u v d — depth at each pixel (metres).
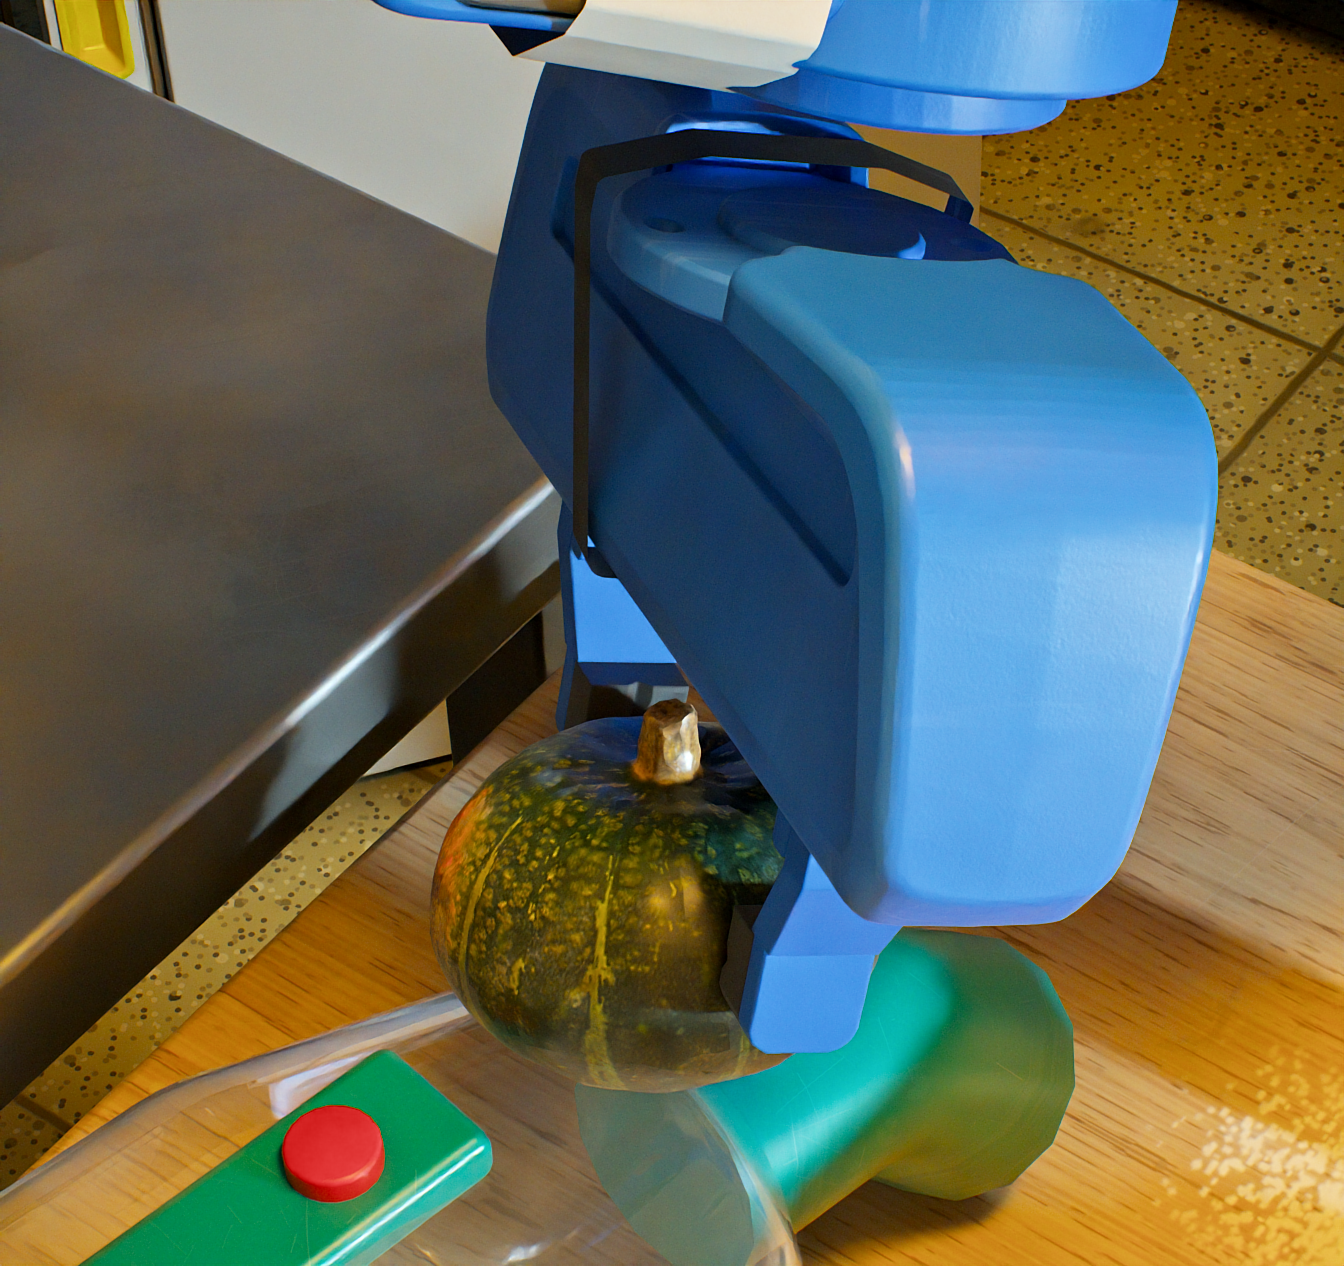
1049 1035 0.689
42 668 0.808
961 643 0.456
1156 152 2.379
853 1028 0.537
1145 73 0.503
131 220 0.922
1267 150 2.377
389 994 0.764
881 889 0.469
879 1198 0.723
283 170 0.935
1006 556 0.455
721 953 0.544
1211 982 0.759
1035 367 0.469
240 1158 0.566
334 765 0.820
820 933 0.521
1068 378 0.468
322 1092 0.576
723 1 0.469
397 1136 0.569
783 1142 0.632
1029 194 2.352
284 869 1.955
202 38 1.614
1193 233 2.318
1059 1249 0.712
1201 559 0.465
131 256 0.912
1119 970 0.762
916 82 0.480
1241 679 0.822
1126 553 0.461
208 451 0.858
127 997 1.895
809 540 0.493
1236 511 2.132
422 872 0.788
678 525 0.537
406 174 1.702
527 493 0.845
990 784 0.464
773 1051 0.534
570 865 0.549
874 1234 0.716
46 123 0.952
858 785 0.466
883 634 0.455
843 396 0.459
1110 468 0.460
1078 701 0.464
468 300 0.895
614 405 0.565
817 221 0.532
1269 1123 0.733
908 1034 0.651
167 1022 1.882
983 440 0.455
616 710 0.604
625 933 0.544
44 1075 1.860
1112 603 0.462
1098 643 0.463
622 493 0.560
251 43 1.624
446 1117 0.571
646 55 0.481
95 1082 1.855
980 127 0.500
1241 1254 0.710
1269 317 2.257
